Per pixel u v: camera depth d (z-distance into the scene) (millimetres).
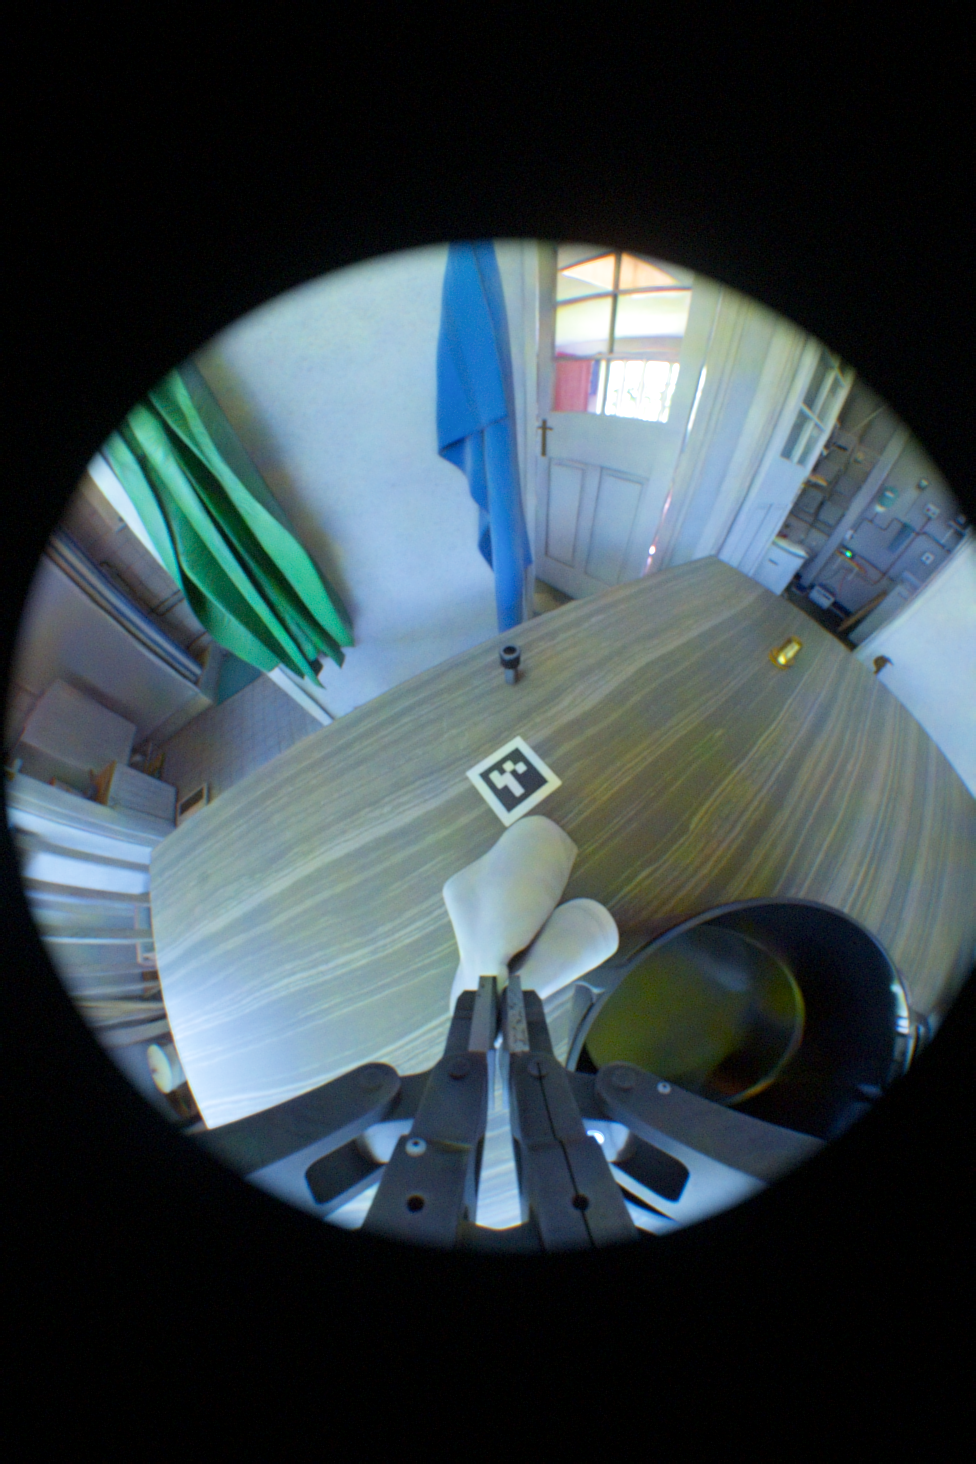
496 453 378
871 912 188
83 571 503
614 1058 164
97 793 670
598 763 312
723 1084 134
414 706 364
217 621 371
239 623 374
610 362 597
